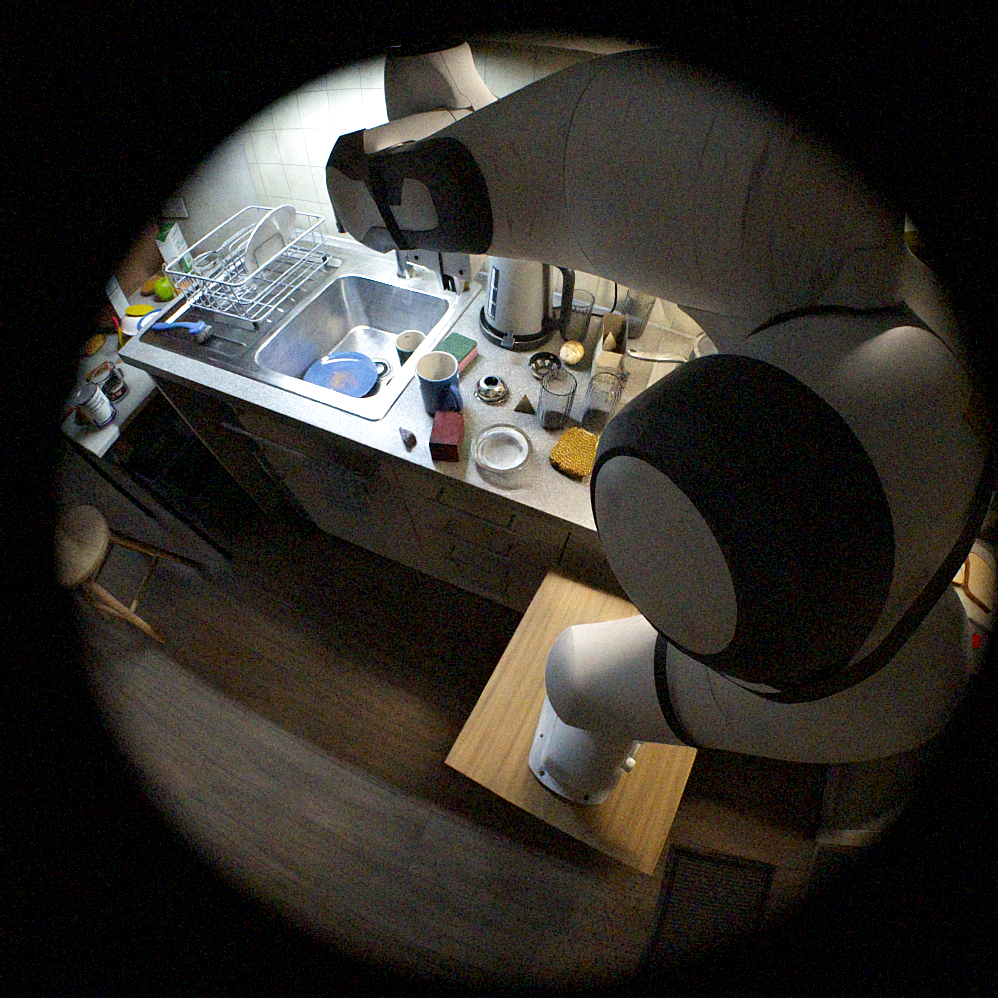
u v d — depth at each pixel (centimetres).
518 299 83.1
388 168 22.8
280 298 97.2
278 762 124.8
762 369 10.4
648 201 13.3
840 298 11.9
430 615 152.8
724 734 23.7
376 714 135.2
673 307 95.0
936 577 10.5
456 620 152.7
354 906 107.0
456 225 21.1
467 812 123.4
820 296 12.5
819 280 11.9
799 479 8.9
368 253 107.8
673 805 63.7
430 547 120.3
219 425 124.5
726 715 22.2
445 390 75.0
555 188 16.9
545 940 106.8
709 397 10.4
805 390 9.7
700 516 10.1
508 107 17.1
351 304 108.7
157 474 154.0
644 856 59.8
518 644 74.7
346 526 134.1
